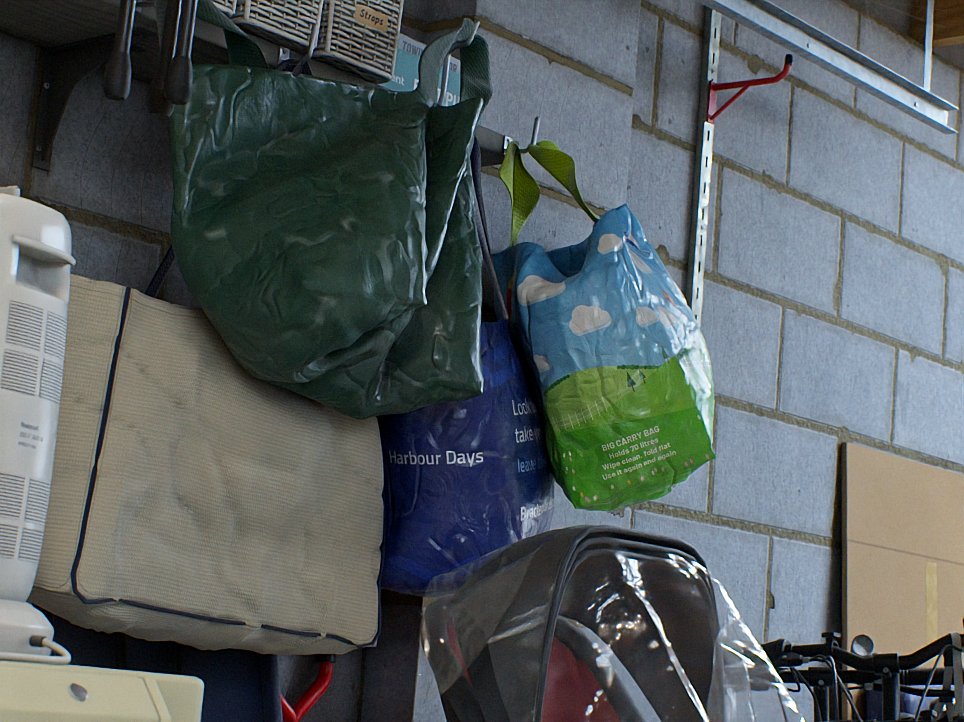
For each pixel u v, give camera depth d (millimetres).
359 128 2609
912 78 4446
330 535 2599
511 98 3237
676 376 2749
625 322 2724
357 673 3073
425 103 2713
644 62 3693
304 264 2341
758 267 3950
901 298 4370
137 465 2355
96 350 2365
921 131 4467
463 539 2674
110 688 1607
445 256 2602
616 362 2720
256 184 2475
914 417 4392
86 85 2727
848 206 4217
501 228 3204
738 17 3524
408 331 2542
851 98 4244
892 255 4348
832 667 3337
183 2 2015
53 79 2674
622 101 3460
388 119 2639
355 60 2753
